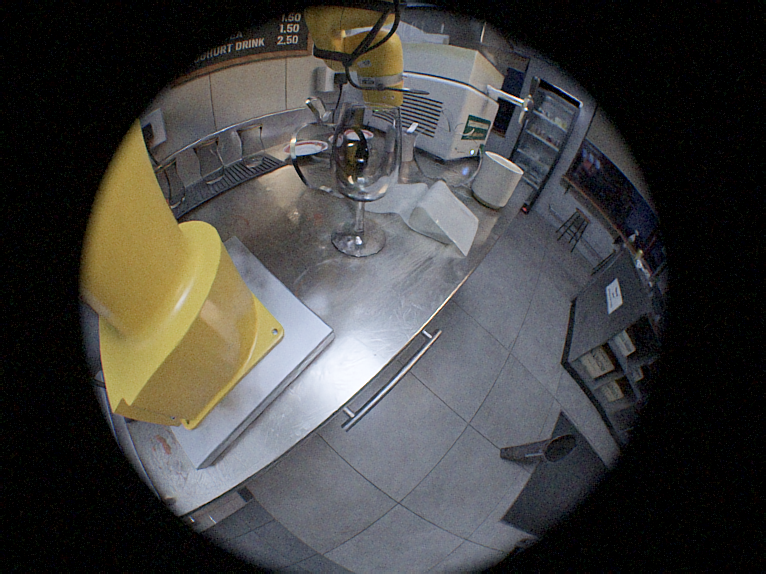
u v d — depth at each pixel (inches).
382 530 21.78
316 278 8.32
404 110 15.67
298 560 13.93
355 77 16.02
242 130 10.06
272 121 14.55
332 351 6.80
